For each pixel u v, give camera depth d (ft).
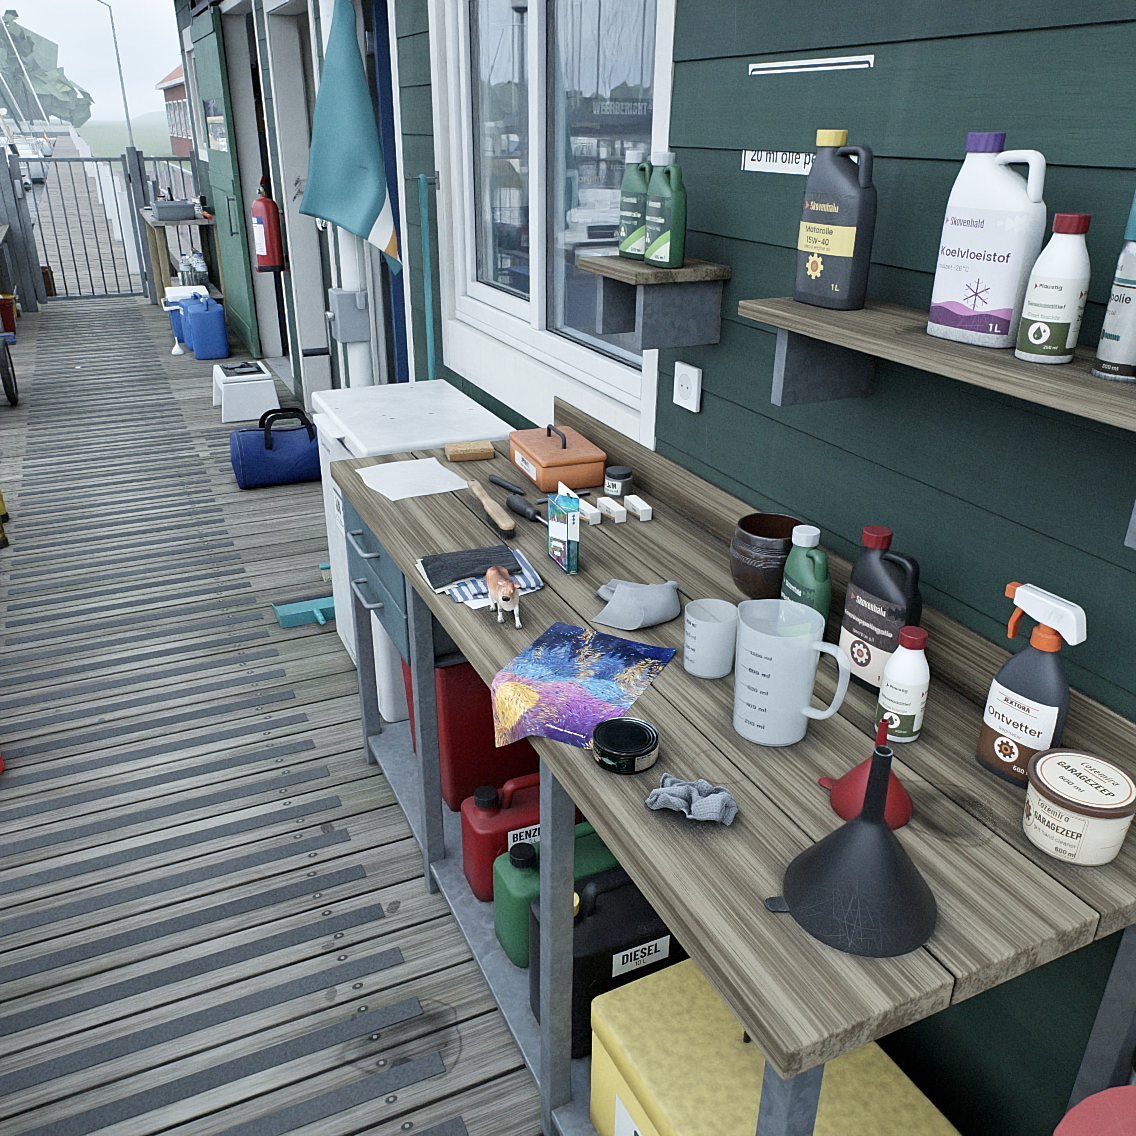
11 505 14.486
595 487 7.188
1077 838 3.499
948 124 4.146
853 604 4.590
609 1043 4.833
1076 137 3.629
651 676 4.736
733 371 5.882
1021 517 4.141
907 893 3.190
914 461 4.651
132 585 12.032
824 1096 4.481
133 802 8.244
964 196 3.630
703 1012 4.898
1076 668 4.035
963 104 4.064
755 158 5.365
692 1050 4.696
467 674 7.157
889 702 4.200
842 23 4.598
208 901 7.198
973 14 3.941
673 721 4.385
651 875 3.490
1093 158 3.580
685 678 4.726
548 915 4.812
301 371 18.987
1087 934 3.344
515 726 4.453
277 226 18.045
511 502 6.688
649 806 3.803
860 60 4.548
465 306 10.214
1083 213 3.338
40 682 9.958
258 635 10.892
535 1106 5.721
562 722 4.365
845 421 5.048
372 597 7.279
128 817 8.043
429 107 9.957
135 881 7.375
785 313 4.342
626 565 5.926
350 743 9.037
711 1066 4.618
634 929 5.494
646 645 5.015
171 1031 6.162
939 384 4.448
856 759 4.135
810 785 3.969
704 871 3.507
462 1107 5.711
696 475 6.448
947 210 3.719
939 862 3.561
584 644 5.013
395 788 7.954
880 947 3.134
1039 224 3.512
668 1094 4.483
